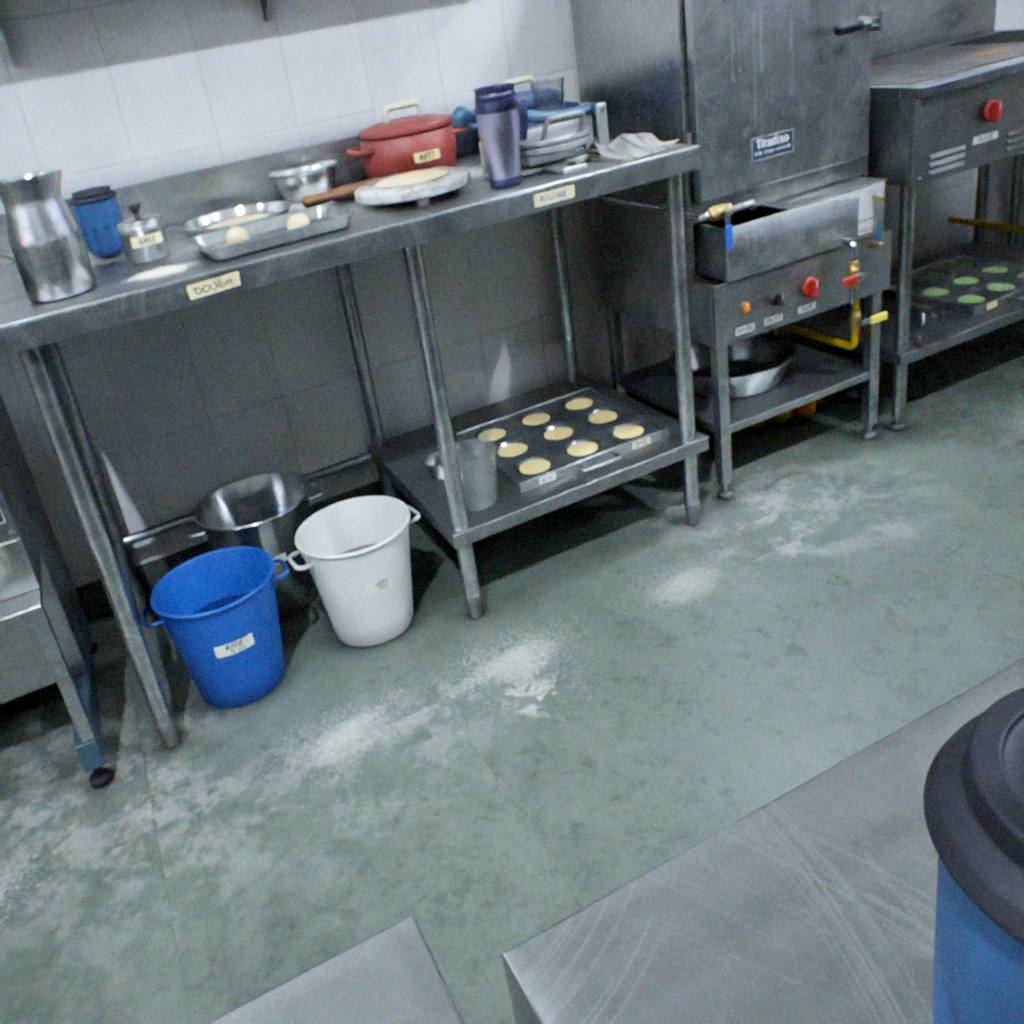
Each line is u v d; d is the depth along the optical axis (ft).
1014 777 0.790
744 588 7.008
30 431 7.401
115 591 5.886
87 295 5.400
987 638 6.091
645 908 1.237
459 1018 0.994
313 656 7.123
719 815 5.167
